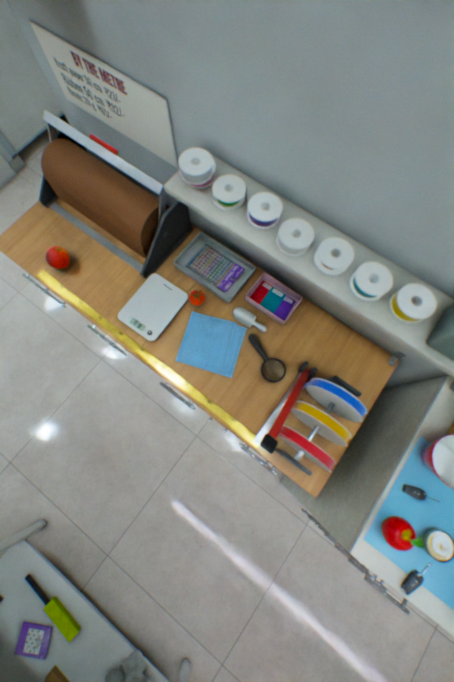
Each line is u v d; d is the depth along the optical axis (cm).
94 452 172.2
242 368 97.9
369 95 45.2
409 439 85.0
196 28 53.5
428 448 78.4
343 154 55.1
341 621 149.8
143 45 63.4
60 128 94.2
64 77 89.1
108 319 102.8
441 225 54.2
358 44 41.3
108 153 90.1
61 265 103.3
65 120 237.1
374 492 83.5
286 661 145.6
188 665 143.0
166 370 97.7
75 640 135.3
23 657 133.7
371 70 42.7
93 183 96.4
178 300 102.6
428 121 43.2
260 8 45.0
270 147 63.9
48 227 113.0
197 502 164.8
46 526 162.0
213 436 174.2
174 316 103.0
